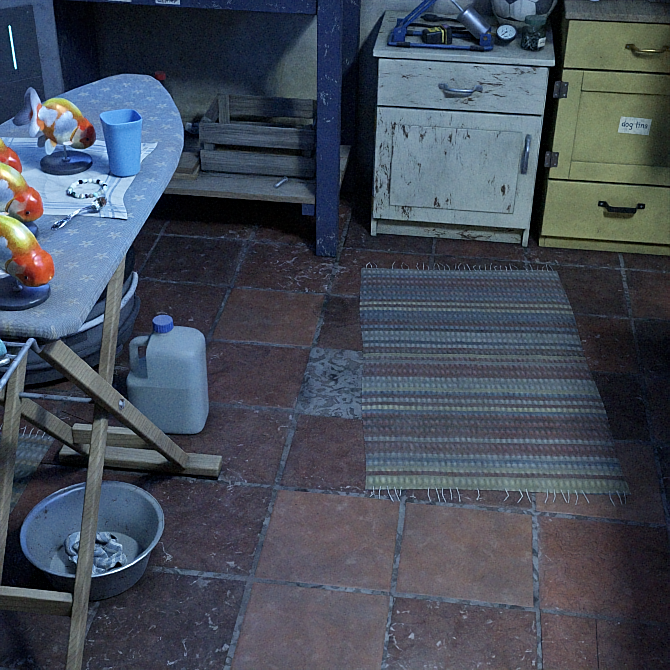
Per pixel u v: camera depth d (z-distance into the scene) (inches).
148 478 101.96
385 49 129.25
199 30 147.49
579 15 123.87
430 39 130.01
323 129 128.80
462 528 96.81
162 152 78.14
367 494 100.51
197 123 150.89
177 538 95.25
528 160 133.65
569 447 106.28
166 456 95.19
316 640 85.98
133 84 89.36
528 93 129.27
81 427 94.24
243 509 98.45
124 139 72.69
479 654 85.07
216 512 98.07
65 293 61.68
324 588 90.70
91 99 86.43
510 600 89.80
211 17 146.34
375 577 91.70
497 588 90.88
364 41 145.36
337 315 126.24
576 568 92.92
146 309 126.69
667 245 138.48
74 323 59.73
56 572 85.82
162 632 86.48
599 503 99.83
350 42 142.25
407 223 141.95
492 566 92.98
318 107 127.44
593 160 133.26
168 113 84.29
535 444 106.61
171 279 132.56
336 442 106.72
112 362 79.38
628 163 132.90
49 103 72.93
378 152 135.62
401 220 141.83
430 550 94.45
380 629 87.00
